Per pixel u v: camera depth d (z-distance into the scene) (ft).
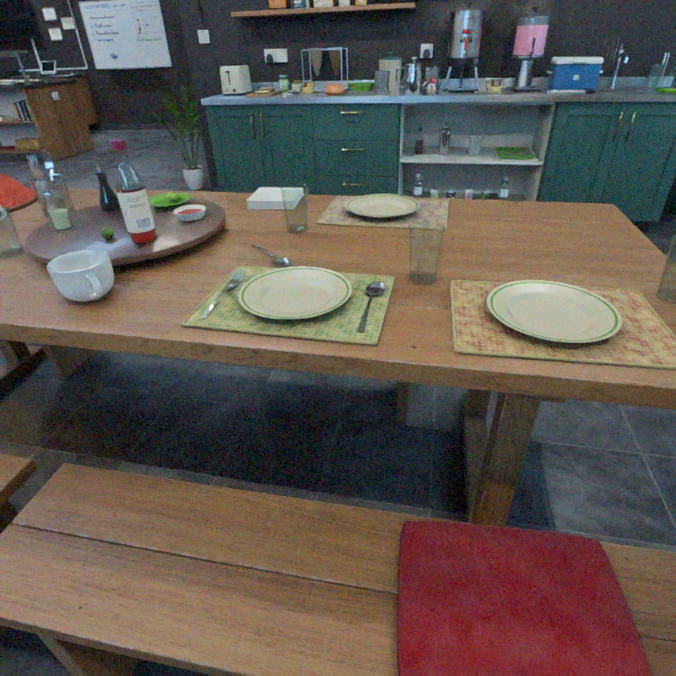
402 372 2.354
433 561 2.352
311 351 2.419
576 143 9.474
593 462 4.800
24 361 6.442
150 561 2.510
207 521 2.715
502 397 3.061
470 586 2.239
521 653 1.980
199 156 19.163
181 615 2.264
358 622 2.213
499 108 10.850
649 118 8.968
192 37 11.426
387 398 5.771
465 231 3.861
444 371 2.296
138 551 2.563
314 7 10.190
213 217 3.952
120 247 3.416
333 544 2.566
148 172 16.944
